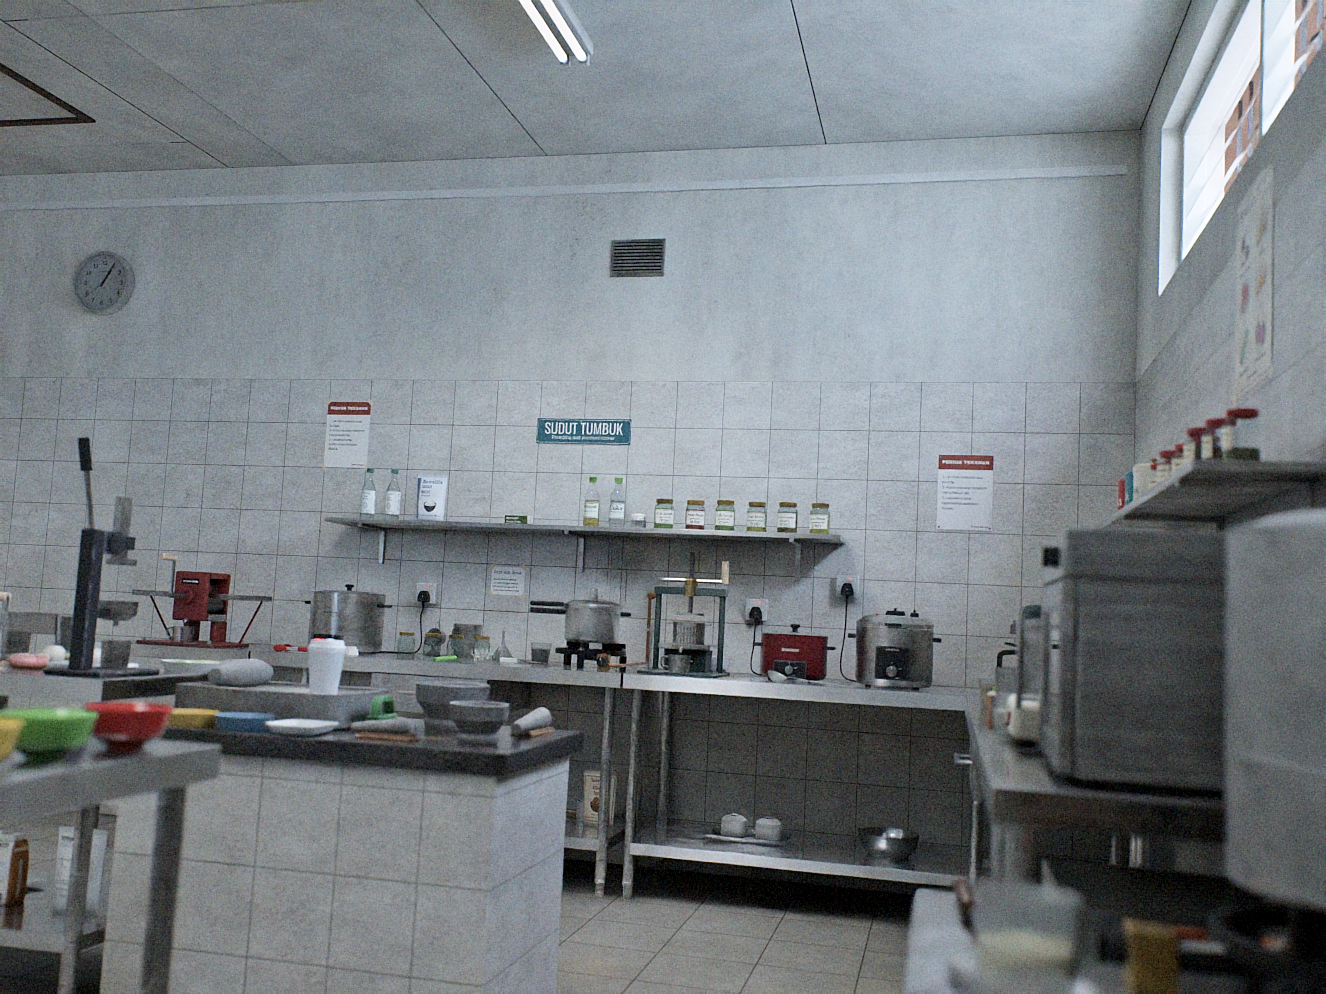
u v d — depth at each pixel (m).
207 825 2.841
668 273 5.185
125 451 5.716
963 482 4.810
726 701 4.945
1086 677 1.817
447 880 2.693
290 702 2.988
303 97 4.888
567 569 5.158
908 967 1.297
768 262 5.088
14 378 5.898
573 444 5.207
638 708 4.434
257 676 3.199
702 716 4.961
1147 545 1.816
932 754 4.738
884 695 4.209
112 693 2.946
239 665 3.134
